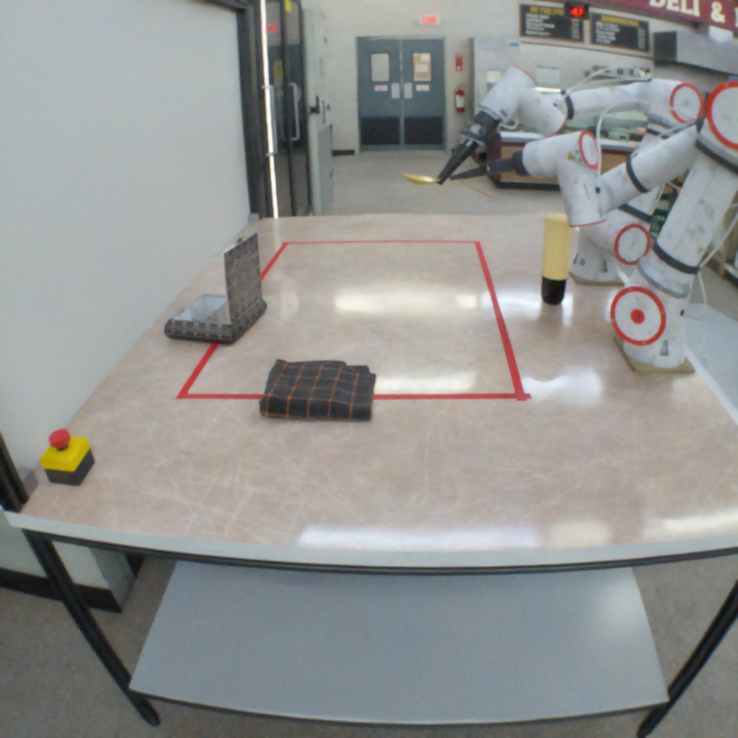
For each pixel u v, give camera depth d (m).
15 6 0.679
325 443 0.955
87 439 0.886
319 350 1.249
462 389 1.090
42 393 0.927
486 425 0.984
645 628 1.167
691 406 1.001
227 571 1.409
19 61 0.737
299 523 0.790
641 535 0.726
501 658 1.150
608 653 1.123
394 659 1.168
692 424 0.949
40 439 0.916
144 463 0.911
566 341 1.254
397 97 8.793
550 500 0.808
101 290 1.141
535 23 7.866
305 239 2.004
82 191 1.027
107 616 1.499
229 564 0.796
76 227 1.019
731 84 0.680
